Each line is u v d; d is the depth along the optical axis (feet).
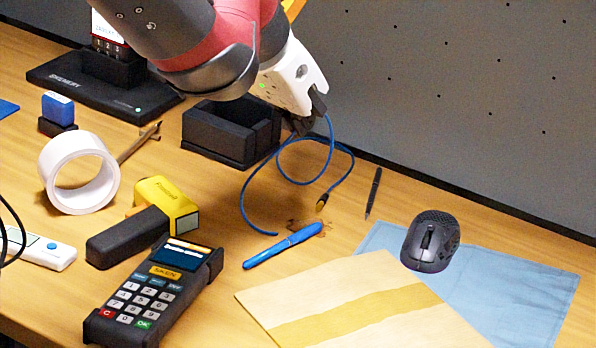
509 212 5.961
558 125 5.392
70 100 5.804
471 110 5.600
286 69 4.677
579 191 5.459
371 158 6.283
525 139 5.507
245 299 4.925
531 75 5.371
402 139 5.864
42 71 6.347
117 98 6.161
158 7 3.621
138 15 3.619
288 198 5.607
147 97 6.192
